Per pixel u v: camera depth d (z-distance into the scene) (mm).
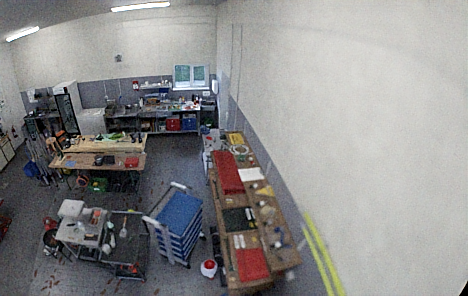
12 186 3709
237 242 1935
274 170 2076
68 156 3791
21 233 2619
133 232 2291
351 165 920
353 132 911
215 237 2925
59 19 3675
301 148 1538
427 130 377
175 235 2062
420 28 321
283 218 1747
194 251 2789
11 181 3861
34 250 2388
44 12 2285
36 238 2628
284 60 1738
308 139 1429
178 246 2215
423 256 232
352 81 889
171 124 5722
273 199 1990
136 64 5419
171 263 2569
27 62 4998
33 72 5201
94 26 4759
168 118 5660
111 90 5759
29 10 1778
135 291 2129
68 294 1858
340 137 1036
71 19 4344
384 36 568
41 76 5308
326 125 1188
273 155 2126
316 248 1139
